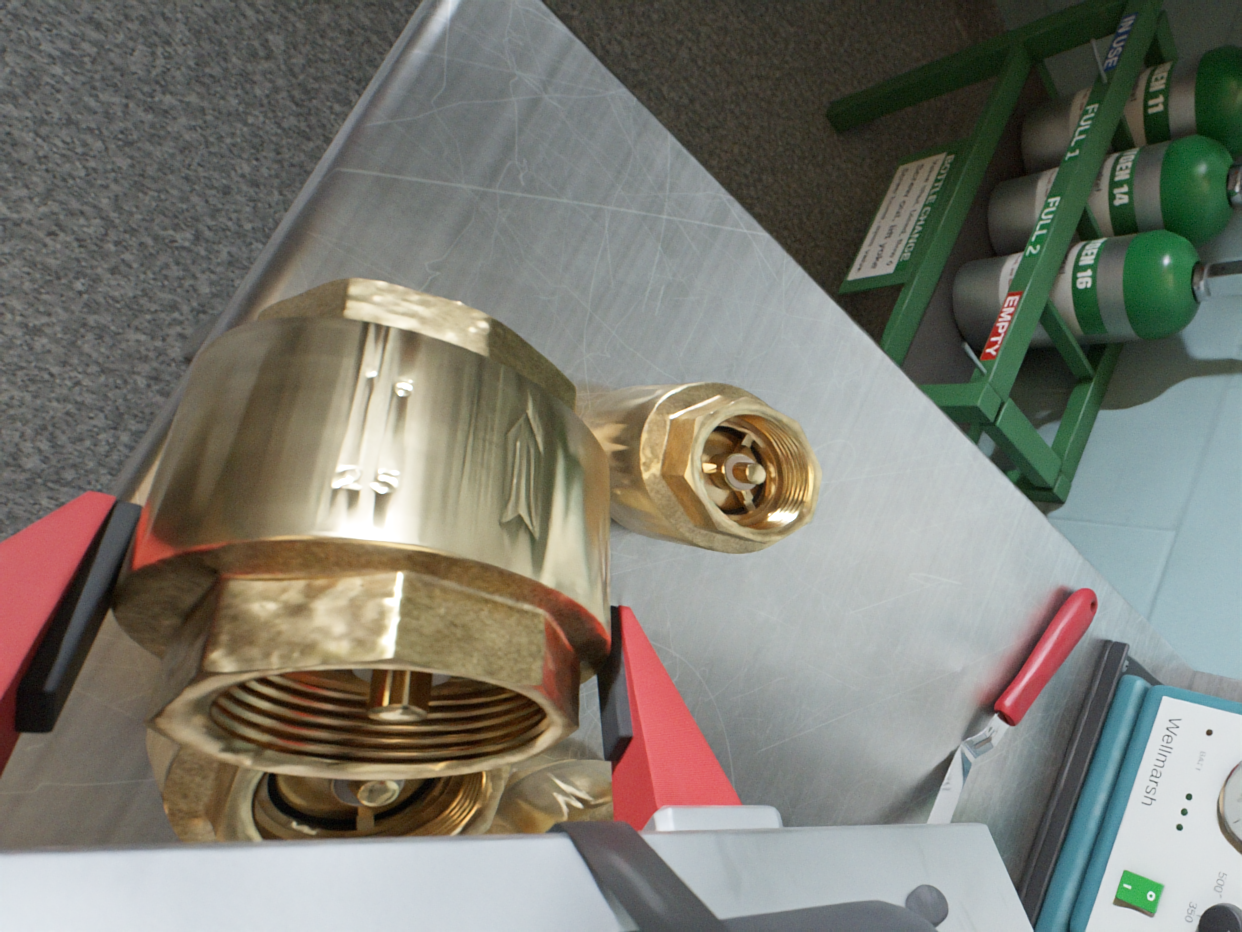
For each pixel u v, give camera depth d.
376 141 0.149
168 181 0.592
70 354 0.570
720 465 0.176
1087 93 0.828
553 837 0.061
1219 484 0.749
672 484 0.166
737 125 0.971
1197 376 0.811
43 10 0.528
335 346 0.085
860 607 0.293
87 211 0.563
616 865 0.057
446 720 0.102
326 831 0.130
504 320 0.173
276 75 0.627
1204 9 1.029
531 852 0.059
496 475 0.090
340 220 0.147
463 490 0.085
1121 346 0.873
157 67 0.575
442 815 0.143
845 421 0.267
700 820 0.093
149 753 0.127
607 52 0.829
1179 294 0.707
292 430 0.078
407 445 0.083
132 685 0.137
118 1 0.554
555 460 0.100
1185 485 0.770
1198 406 0.796
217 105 0.604
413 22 0.159
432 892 0.052
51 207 0.549
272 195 0.640
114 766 0.137
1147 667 0.570
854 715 0.304
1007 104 0.862
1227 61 0.733
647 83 0.870
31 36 0.527
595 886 0.061
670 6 0.873
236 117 0.614
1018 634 0.399
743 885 0.071
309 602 0.075
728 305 0.219
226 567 0.072
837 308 0.253
